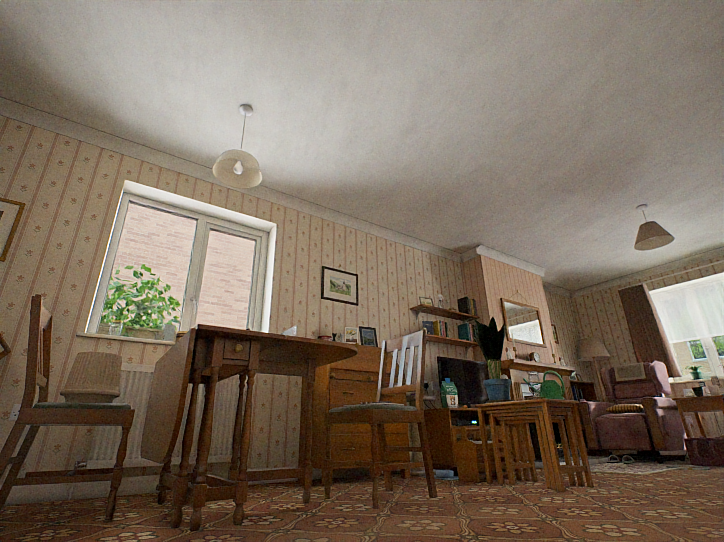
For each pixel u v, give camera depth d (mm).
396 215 3904
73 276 2461
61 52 2204
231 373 1874
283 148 2968
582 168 3241
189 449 1524
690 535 1235
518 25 2092
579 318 5998
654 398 3930
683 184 3472
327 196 3576
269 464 2764
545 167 3223
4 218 2348
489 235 4328
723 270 4683
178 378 1520
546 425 2268
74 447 2197
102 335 2422
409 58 2268
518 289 4827
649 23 2091
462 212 3867
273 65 2299
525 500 1898
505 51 2234
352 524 1447
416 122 2737
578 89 2490
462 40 2168
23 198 2445
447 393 3439
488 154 3062
